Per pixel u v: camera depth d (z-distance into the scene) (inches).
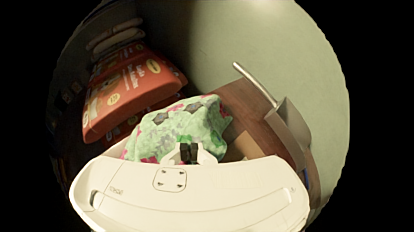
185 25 18.51
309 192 4.89
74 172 19.87
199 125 5.58
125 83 17.89
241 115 8.94
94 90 16.44
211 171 2.63
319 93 5.58
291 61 7.43
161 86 18.67
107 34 23.90
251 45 10.93
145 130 5.95
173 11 17.33
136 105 17.99
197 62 24.35
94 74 19.58
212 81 23.81
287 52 7.19
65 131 27.52
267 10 4.96
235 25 10.46
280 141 8.07
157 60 23.00
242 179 2.31
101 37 22.37
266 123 8.87
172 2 14.59
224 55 16.27
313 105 7.05
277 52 8.41
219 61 18.21
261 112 9.45
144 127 6.15
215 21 12.40
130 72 19.75
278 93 11.58
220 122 7.81
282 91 10.83
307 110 8.20
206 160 3.49
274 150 7.57
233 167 2.78
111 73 19.55
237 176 2.42
